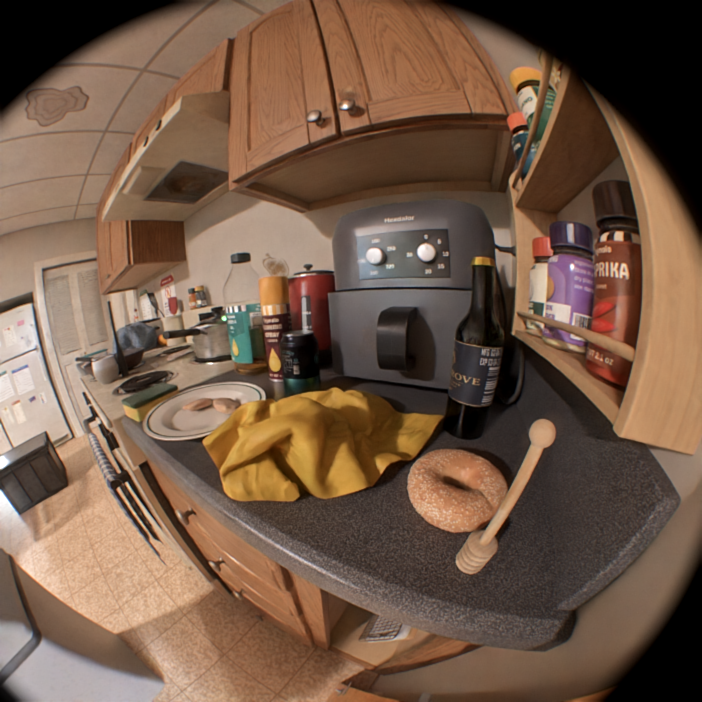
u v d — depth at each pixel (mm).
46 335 1531
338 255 321
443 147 247
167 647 496
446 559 120
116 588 683
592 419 93
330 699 330
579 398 115
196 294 994
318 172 406
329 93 194
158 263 1035
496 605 79
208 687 378
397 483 194
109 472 432
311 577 138
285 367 345
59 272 1483
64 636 179
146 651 450
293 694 389
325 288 506
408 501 173
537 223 154
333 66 148
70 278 1621
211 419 317
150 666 394
